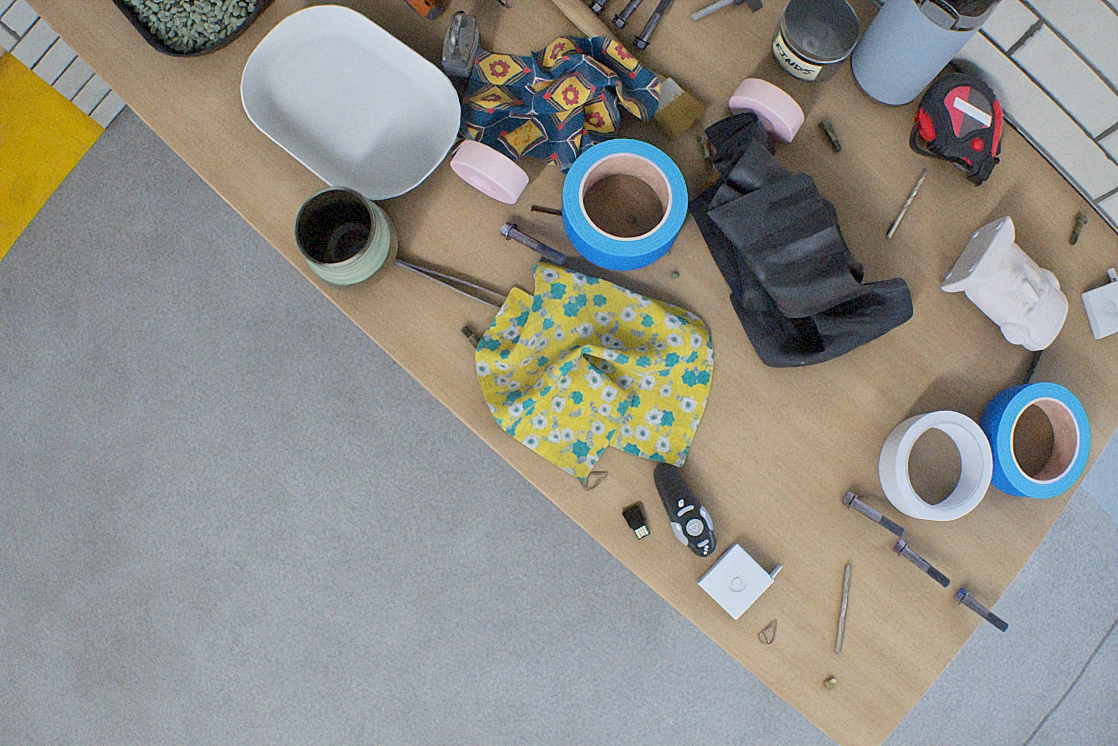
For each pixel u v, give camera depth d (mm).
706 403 896
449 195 918
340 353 1788
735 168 843
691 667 1723
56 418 1775
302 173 922
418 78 925
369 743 1706
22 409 1777
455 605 1737
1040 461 889
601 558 1746
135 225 1818
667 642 1728
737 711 1713
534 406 890
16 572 1738
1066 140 875
